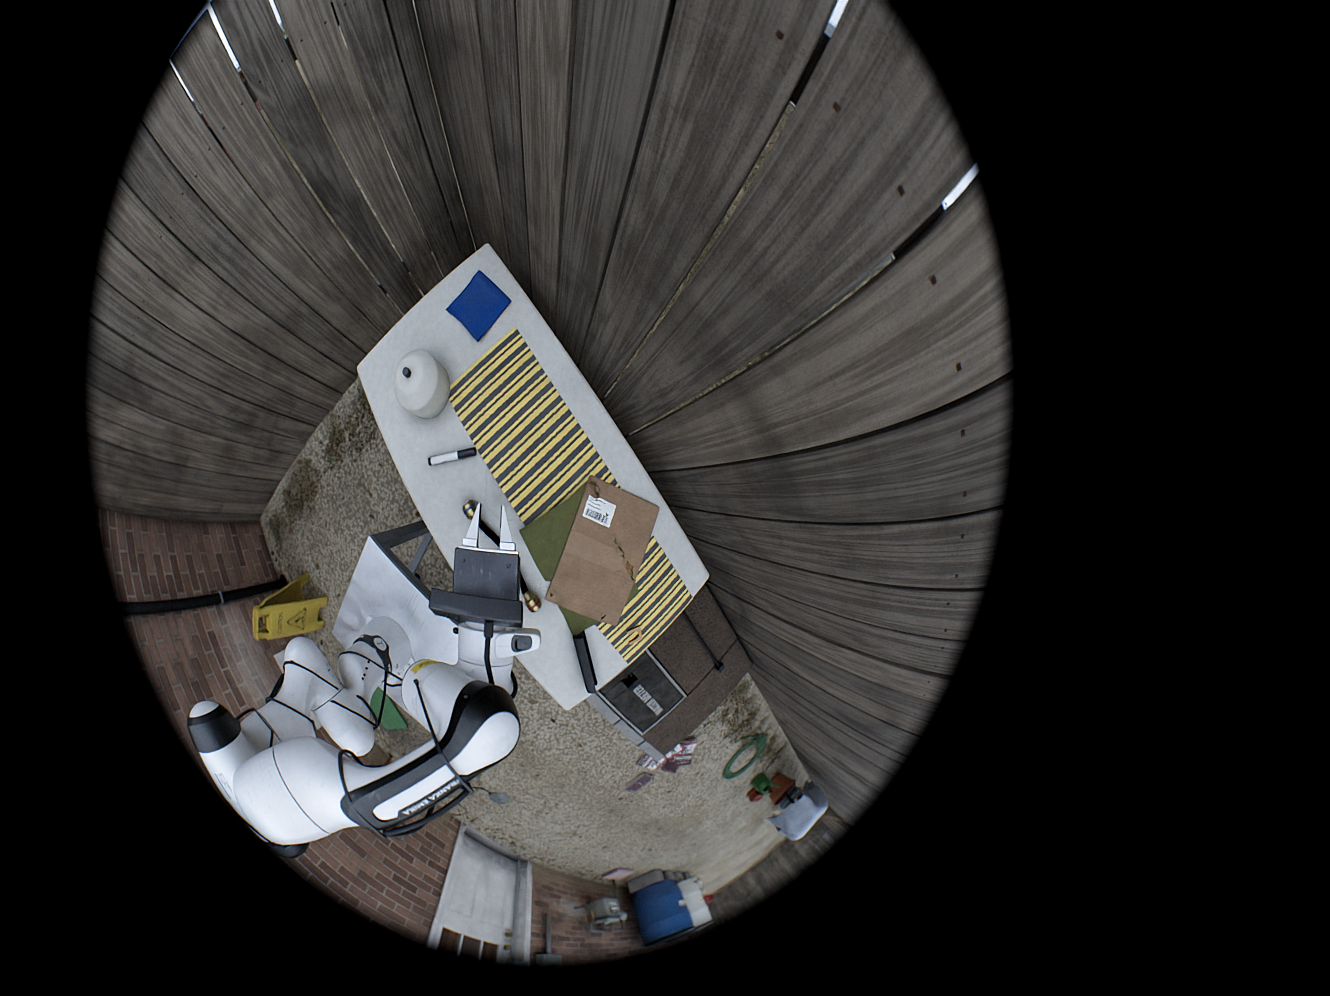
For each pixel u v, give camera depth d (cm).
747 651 95.3
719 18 10.1
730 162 21.1
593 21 20.2
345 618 59.1
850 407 19.2
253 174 34.5
